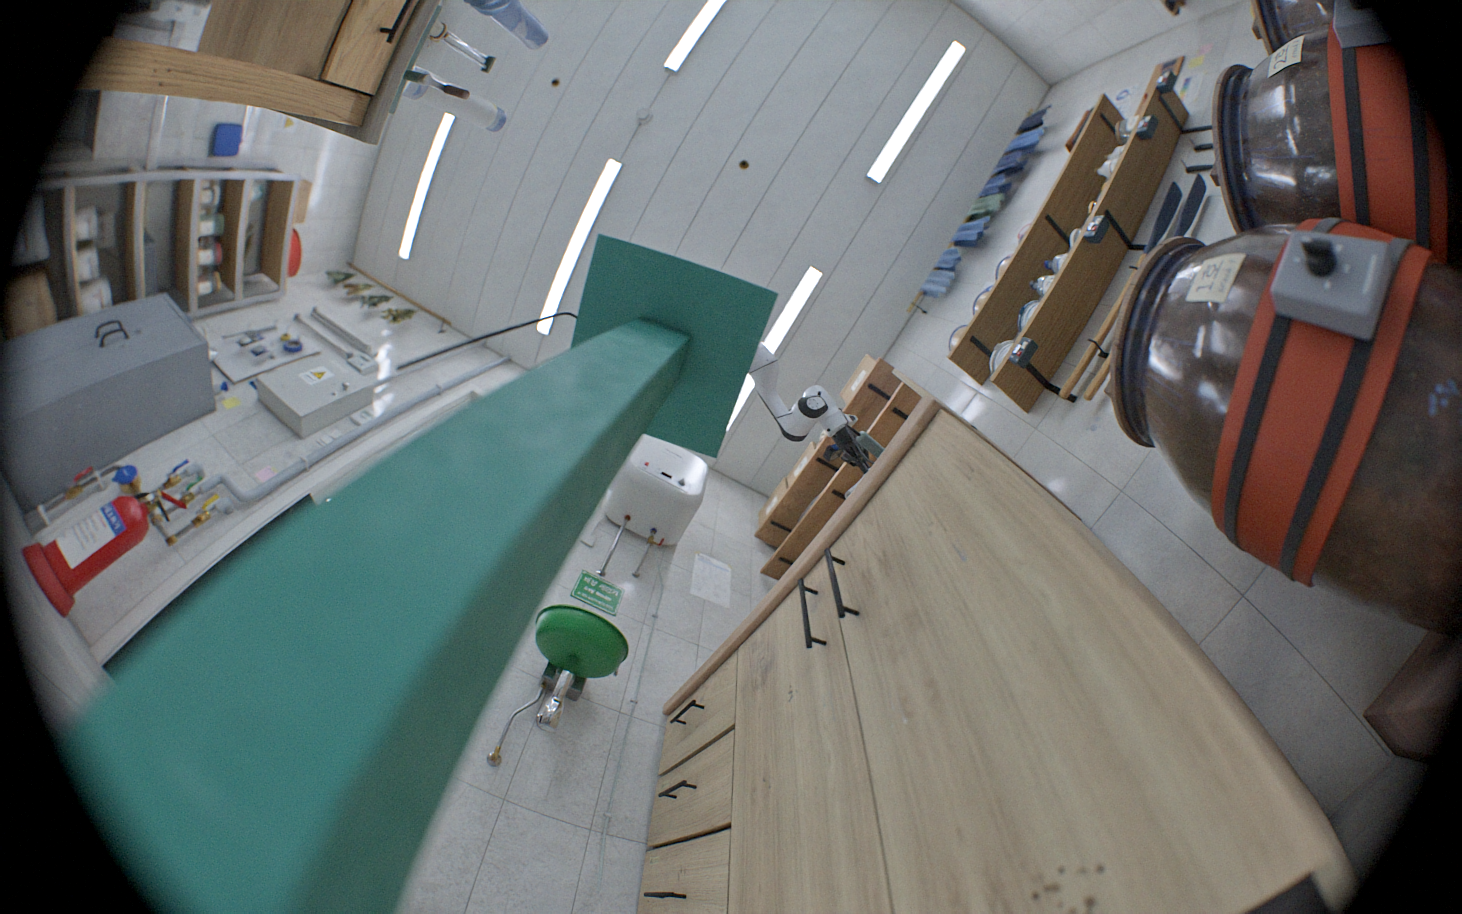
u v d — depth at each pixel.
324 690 0.064
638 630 1.401
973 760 0.287
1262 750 0.079
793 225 2.134
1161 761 0.138
